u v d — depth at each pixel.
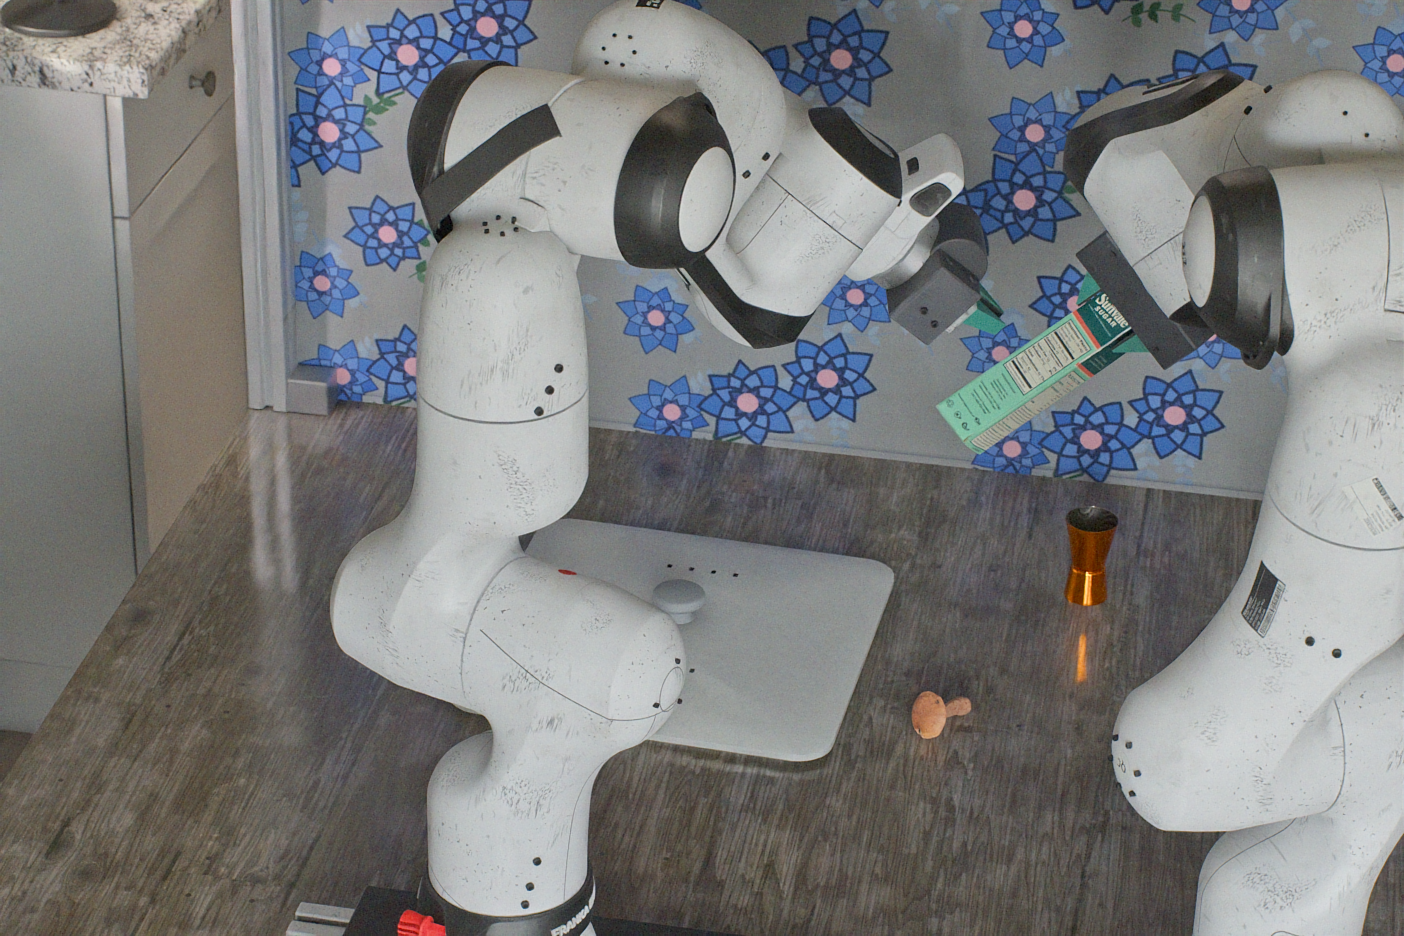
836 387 3.331
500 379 2.190
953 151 2.683
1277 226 2.081
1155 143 2.387
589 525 3.199
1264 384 3.243
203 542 3.195
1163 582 3.165
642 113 2.202
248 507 3.252
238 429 3.385
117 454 4.110
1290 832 2.302
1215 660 2.193
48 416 4.104
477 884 2.384
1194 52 3.100
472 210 2.223
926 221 2.677
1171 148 2.351
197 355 4.284
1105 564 3.191
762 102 2.349
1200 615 3.116
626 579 3.098
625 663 2.262
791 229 2.562
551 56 3.223
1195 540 3.232
